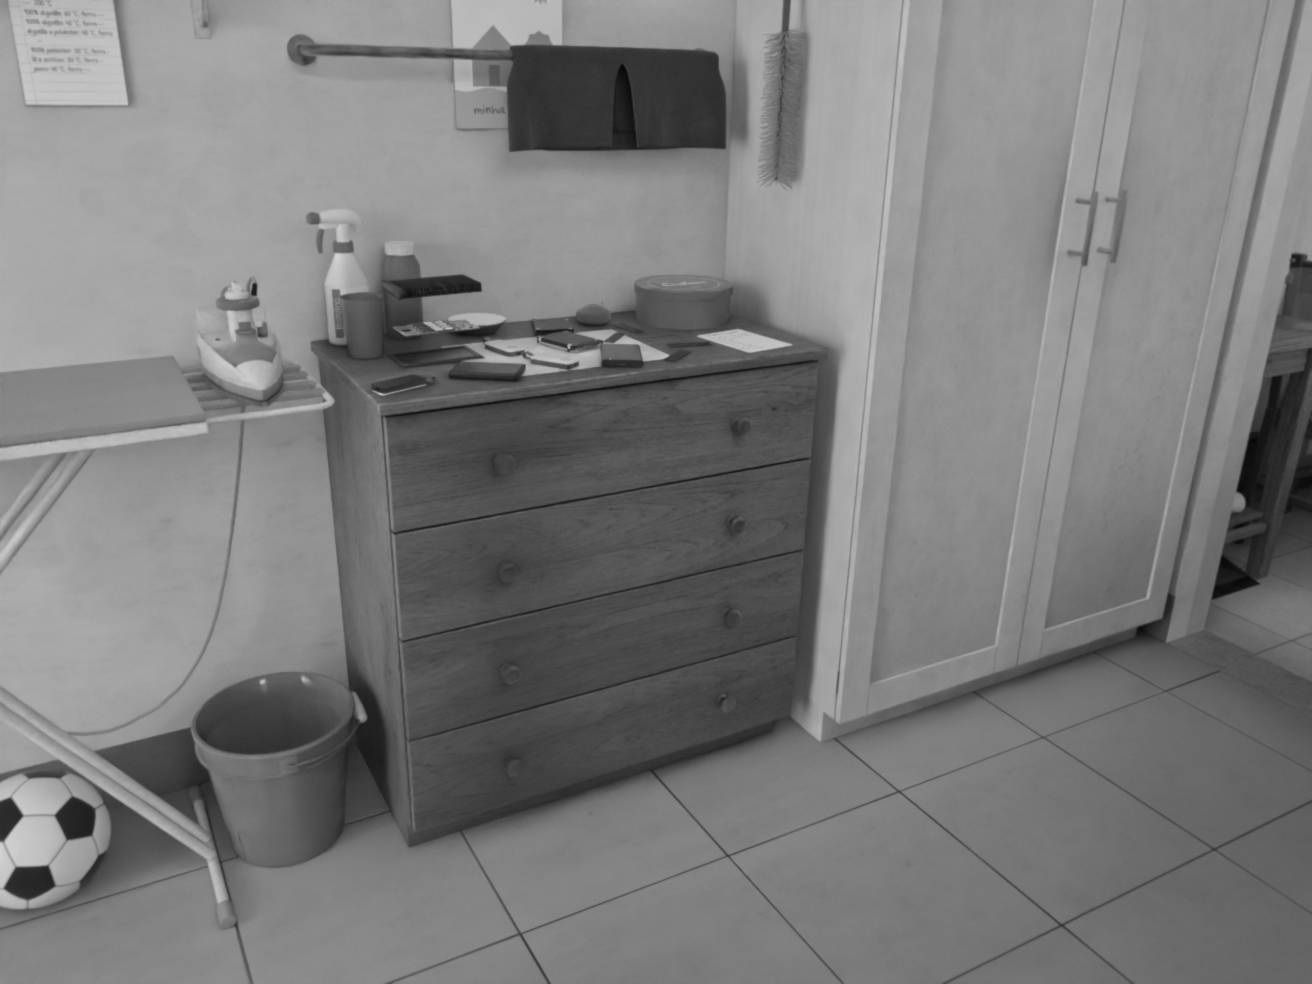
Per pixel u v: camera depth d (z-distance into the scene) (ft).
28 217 5.394
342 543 6.549
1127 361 7.425
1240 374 8.101
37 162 5.338
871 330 6.246
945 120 5.970
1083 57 6.318
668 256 7.253
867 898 6.005
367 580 6.093
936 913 5.908
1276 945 5.737
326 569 6.782
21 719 5.340
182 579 6.359
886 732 7.532
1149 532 8.219
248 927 5.710
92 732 6.191
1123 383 7.482
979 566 7.362
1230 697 8.051
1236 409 8.225
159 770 6.671
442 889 6.004
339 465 6.268
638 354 5.935
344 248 5.990
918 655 7.352
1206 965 5.597
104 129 5.431
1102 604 8.224
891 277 6.113
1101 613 8.215
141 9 5.343
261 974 5.418
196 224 5.778
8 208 5.341
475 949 5.602
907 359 6.413
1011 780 7.042
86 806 5.743
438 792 6.058
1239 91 7.086
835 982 5.442
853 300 6.338
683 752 7.157
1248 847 6.472
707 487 6.290
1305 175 7.698
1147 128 6.775
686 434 6.093
